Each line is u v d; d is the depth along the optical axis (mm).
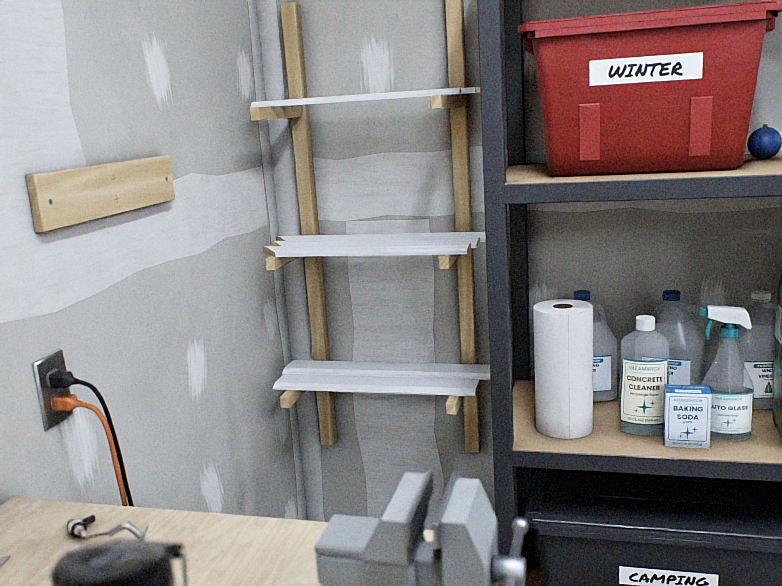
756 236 1847
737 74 1416
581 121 1507
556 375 1641
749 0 1729
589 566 1707
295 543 992
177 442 1637
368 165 2040
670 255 1906
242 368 1933
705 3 1752
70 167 1305
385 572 788
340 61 1991
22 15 1197
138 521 1072
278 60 2030
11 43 1175
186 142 1671
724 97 1434
